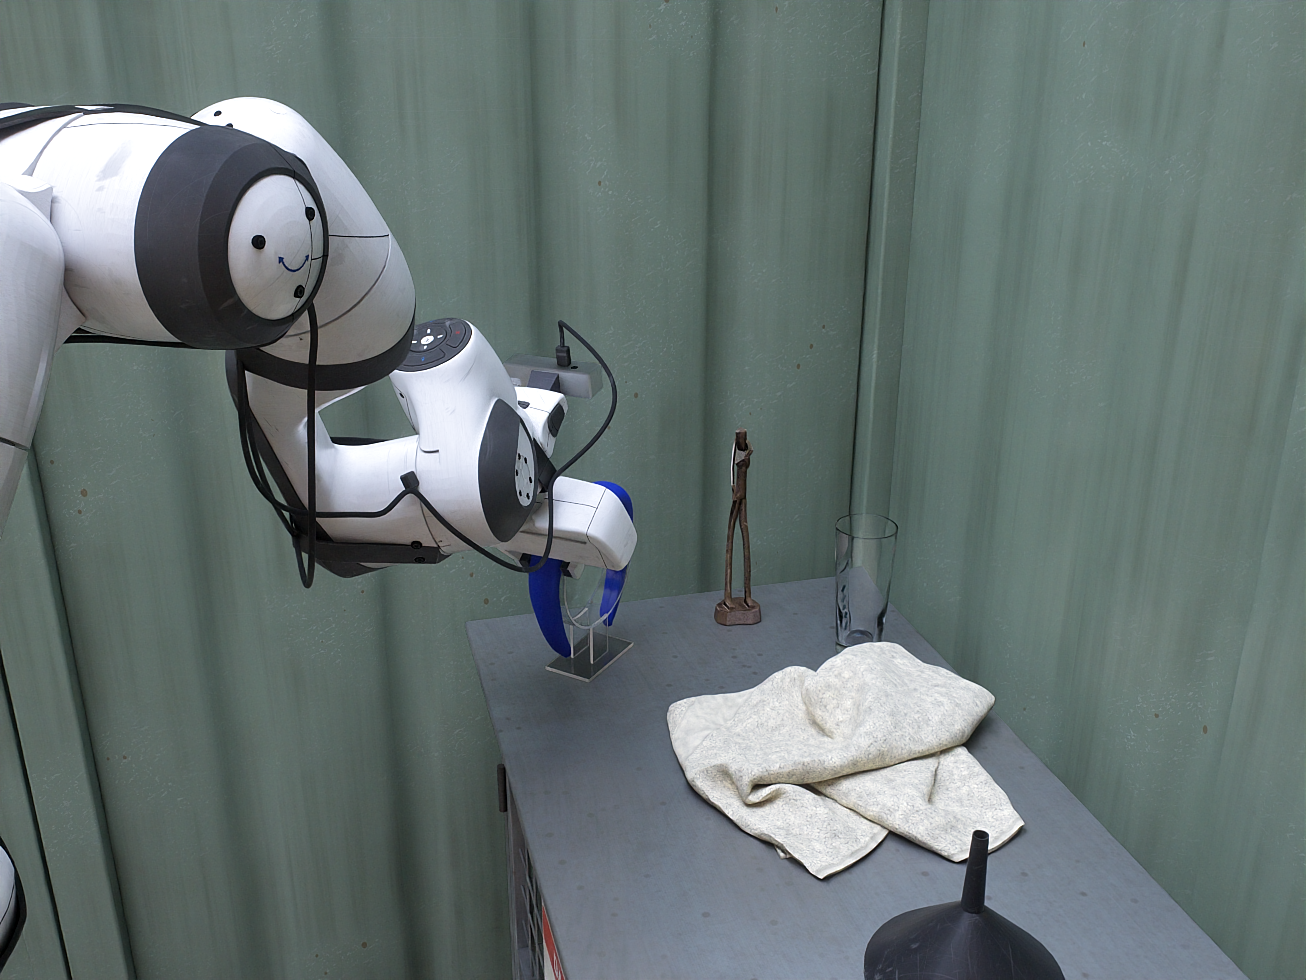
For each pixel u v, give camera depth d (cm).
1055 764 126.2
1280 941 94.1
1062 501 118.6
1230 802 98.0
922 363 140.5
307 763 149.0
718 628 139.5
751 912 97.9
